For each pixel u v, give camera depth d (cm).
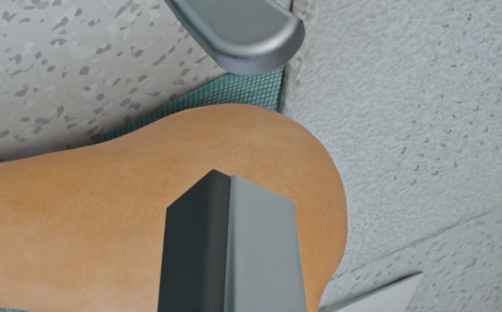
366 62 40.2
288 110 39.5
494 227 55.9
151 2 34.1
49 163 33.7
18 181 33.0
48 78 34.2
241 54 11.4
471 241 55.7
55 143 36.3
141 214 33.1
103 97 35.9
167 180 33.5
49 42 33.2
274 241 11.0
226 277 10.7
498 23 43.1
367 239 49.2
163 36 35.3
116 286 33.2
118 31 34.3
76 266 32.8
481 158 49.4
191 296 10.6
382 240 49.9
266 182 33.6
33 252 32.5
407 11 39.6
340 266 49.7
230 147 34.0
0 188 32.8
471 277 58.5
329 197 34.6
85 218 32.9
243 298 10.4
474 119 47.1
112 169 33.6
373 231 49.0
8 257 32.4
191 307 10.5
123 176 33.5
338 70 39.6
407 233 50.6
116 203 33.1
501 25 43.3
